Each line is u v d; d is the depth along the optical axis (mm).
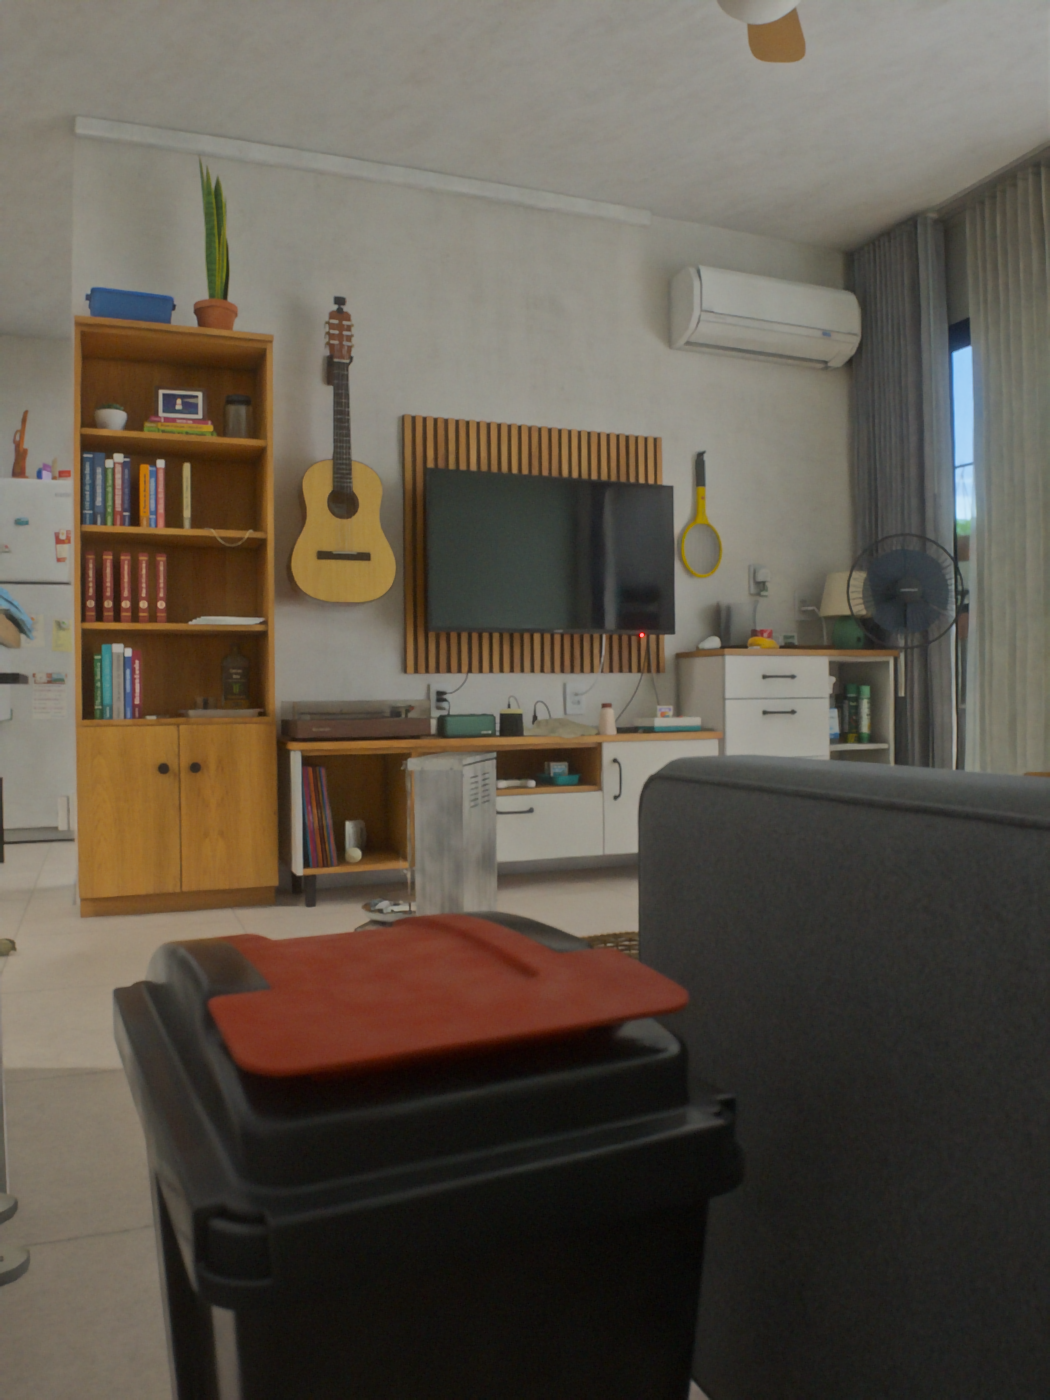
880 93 3243
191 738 3199
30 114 3289
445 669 3781
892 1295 622
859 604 3841
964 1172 571
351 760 3659
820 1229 683
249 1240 418
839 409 4447
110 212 3380
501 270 3883
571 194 3937
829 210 4069
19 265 4469
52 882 3774
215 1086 498
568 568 3789
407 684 3756
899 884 610
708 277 3978
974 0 2773
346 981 567
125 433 3155
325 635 3648
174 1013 622
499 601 3693
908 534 3777
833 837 673
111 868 3115
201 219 3486
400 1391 461
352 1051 460
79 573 3098
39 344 5392
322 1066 447
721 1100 543
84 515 3133
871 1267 639
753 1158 747
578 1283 498
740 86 3213
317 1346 442
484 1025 494
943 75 3136
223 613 3507
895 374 4167
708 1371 814
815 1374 678
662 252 4132
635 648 4061
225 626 3267
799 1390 693
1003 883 541
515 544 3714
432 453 3761
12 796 4751
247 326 3545
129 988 760
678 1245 523
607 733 3641
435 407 3791
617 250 4059
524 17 2868
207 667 3489
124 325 3121
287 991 529
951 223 4171
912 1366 602
